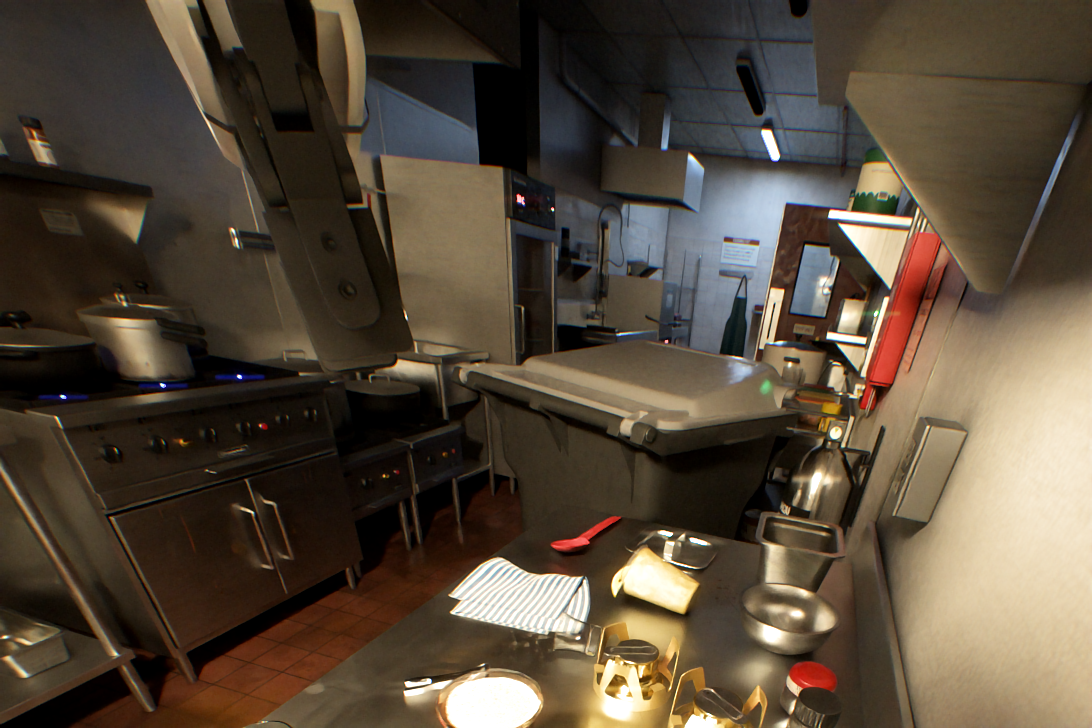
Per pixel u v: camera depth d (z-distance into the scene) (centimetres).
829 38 50.8
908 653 64.2
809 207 465.4
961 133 57.3
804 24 362.7
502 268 302.4
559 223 499.9
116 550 154.3
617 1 365.1
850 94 58.0
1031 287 55.3
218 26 14.4
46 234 170.8
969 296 80.4
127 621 173.4
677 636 82.5
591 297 604.4
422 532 316.6
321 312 17.5
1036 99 54.6
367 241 17.3
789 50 402.6
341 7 14.2
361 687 65.0
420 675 68.1
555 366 166.8
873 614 80.4
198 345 158.7
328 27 14.6
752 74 444.4
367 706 62.4
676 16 374.9
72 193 174.1
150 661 198.0
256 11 12.3
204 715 179.0
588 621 83.2
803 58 412.6
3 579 180.4
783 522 104.5
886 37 49.2
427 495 366.6
